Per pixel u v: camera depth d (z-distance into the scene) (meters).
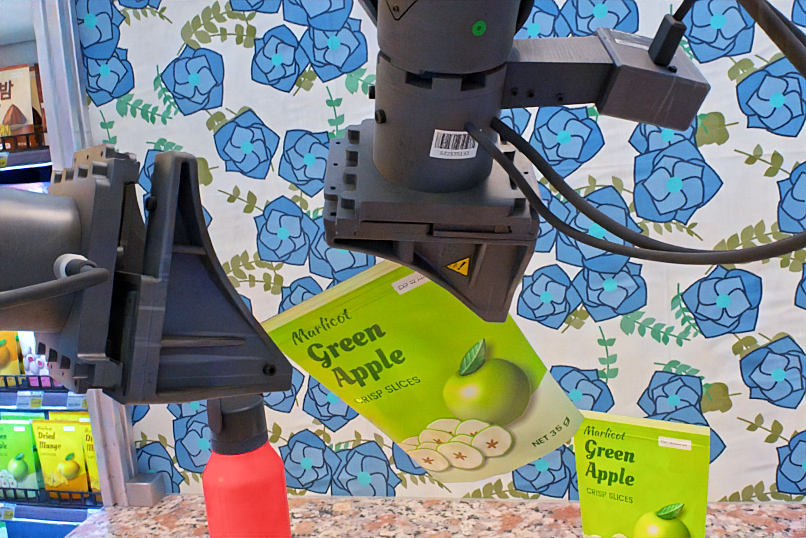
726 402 0.842
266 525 0.610
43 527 2.069
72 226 0.269
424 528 0.864
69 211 0.273
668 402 0.855
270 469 0.614
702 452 0.647
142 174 0.943
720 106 0.792
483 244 0.328
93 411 0.970
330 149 0.340
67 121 0.908
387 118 0.295
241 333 0.312
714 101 0.792
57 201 0.275
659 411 0.859
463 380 0.413
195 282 0.295
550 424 0.440
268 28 0.878
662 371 0.851
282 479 0.627
